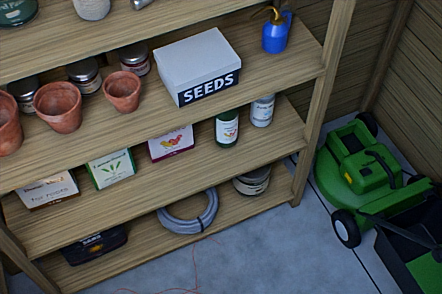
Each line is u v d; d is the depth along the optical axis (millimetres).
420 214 2065
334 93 2301
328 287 2031
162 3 1103
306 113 2332
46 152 1311
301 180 2029
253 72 1468
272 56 1505
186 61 1358
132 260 1977
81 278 1936
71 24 1065
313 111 1659
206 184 1713
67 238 1602
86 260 1946
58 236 1606
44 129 1353
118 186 1709
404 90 2194
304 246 2131
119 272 1952
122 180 1722
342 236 2091
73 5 1099
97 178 1644
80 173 1738
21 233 1612
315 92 1594
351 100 2429
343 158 2131
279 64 1486
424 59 2000
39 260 2097
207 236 2157
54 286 1815
